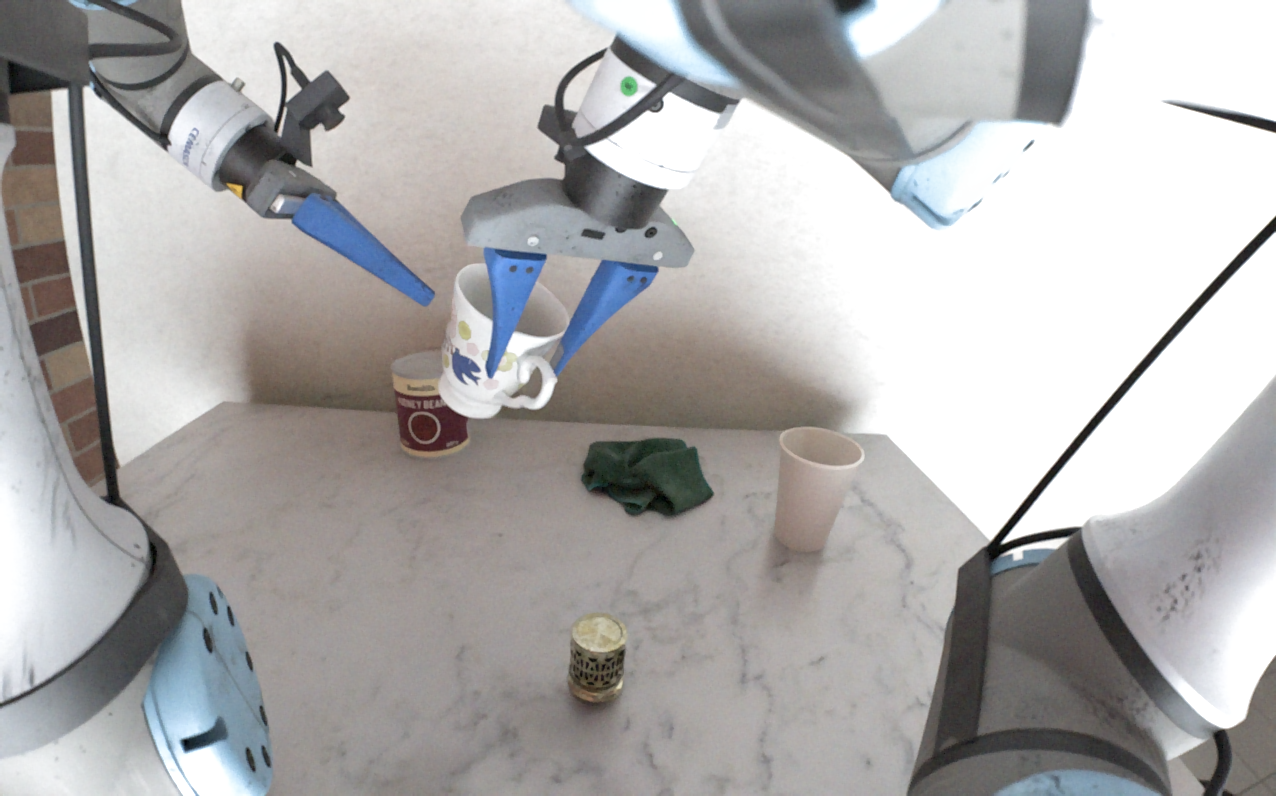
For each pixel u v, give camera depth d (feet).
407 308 2.584
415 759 0.907
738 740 1.017
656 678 1.186
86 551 0.314
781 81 0.191
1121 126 2.202
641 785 0.908
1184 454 3.086
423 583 1.436
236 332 2.593
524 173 2.362
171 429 2.814
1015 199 2.398
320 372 2.698
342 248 0.981
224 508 1.620
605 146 0.673
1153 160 2.262
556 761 0.950
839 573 1.583
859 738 1.003
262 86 2.114
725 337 2.678
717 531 1.797
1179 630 0.313
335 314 2.581
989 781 0.332
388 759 0.894
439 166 2.332
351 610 1.287
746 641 1.311
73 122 0.295
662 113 0.623
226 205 2.328
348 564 1.464
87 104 2.014
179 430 2.129
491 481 2.018
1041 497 3.141
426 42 2.105
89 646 0.280
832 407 2.833
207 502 1.635
